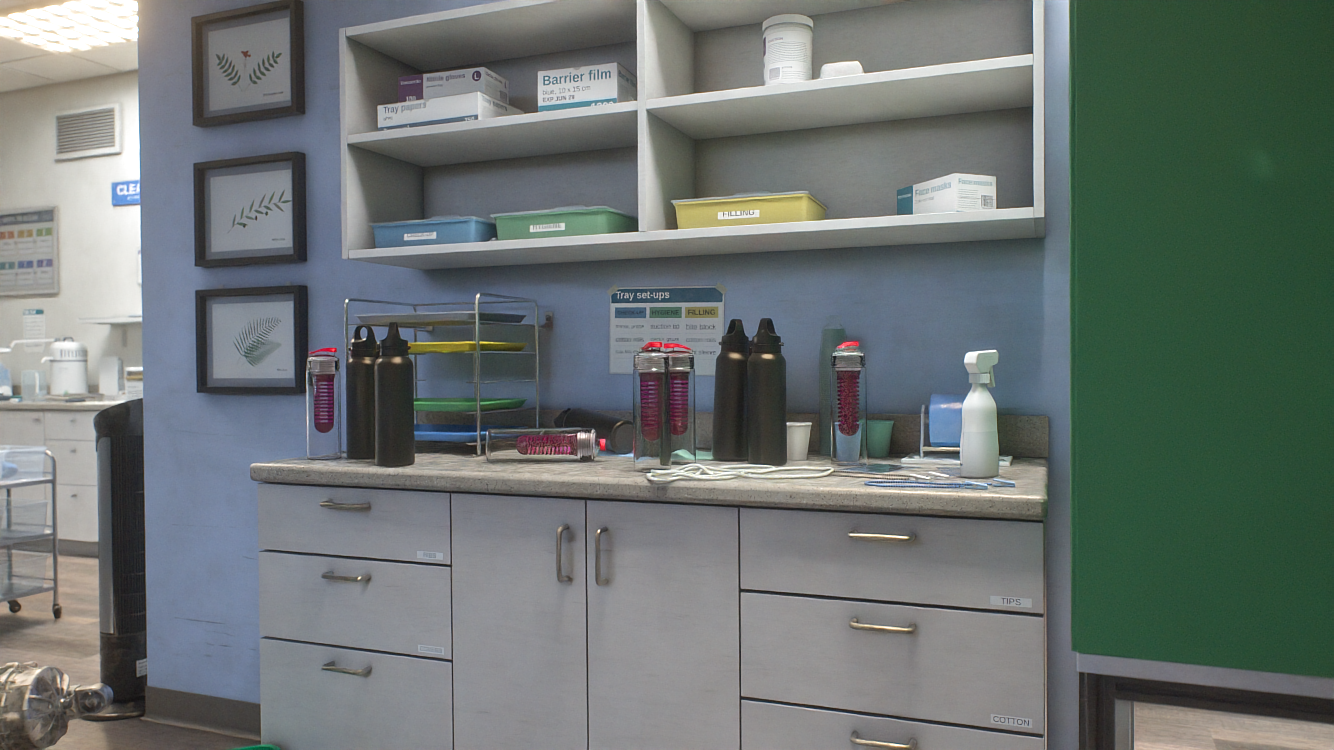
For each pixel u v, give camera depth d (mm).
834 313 2211
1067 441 2032
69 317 6517
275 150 2815
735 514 1678
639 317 2391
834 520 1614
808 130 2215
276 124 2812
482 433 2214
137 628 3120
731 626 1684
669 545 1725
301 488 2035
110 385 6201
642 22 2031
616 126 2180
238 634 2896
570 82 2191
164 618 3008
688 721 1717
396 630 1949
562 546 1806
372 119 2413
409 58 2494
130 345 6308
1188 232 1034
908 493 1549
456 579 1894
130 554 3101
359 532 1980
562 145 2365
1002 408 2079
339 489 1998
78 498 5618
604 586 1774
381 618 1963
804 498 1611
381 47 2406
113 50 5846
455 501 1892
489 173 2533
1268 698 1026
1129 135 1055
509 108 2355
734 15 2204
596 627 1782
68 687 2787
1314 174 989
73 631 4053
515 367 2526
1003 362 2077
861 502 1575
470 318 2202
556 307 2479
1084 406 1077
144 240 3015
